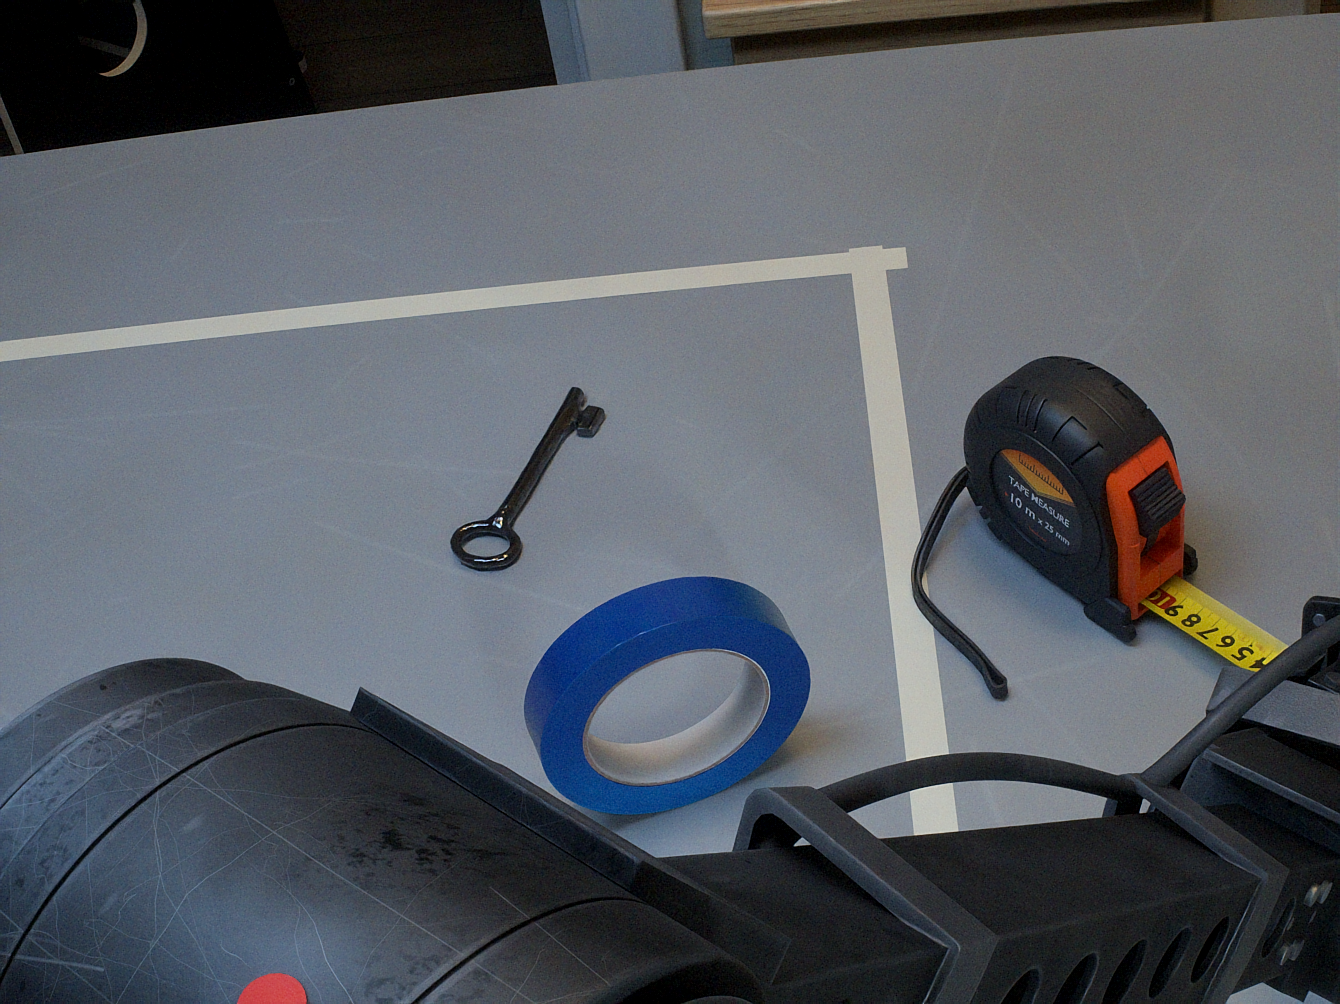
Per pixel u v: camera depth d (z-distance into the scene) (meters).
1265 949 0.469
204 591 1.024
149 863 0.192
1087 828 0.410
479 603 0.994
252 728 0.209
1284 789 0.494
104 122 2.238
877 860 0.304
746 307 1.126
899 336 1.093
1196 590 0.924
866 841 0.309
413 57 2.690
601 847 0.211
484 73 2.638
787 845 0.312
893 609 0.957
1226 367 1.044
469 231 1.208
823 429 1.050
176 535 1.055
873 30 1.395
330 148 1.291
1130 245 1.123
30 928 0.192
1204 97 1.214
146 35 2.246
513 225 1.206
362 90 2.649
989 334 1.085
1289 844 0.483
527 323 1.140
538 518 1.030
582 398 1.083
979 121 1.222
